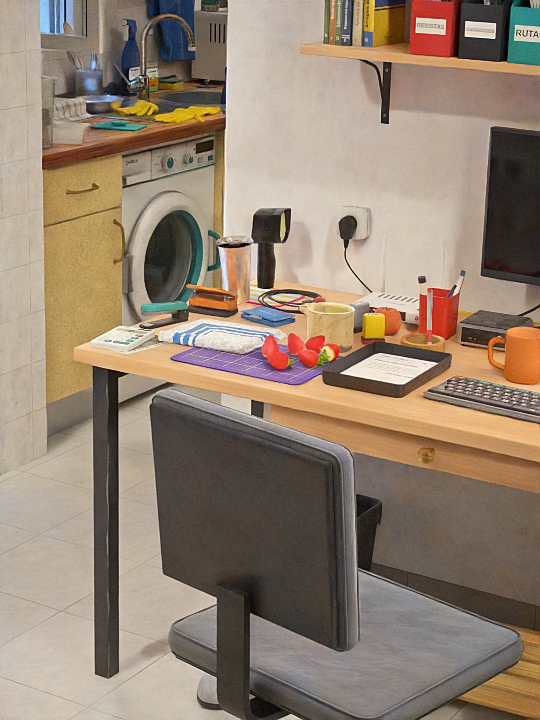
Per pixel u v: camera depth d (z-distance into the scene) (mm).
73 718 3363
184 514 2594
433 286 3697
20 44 4430
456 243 3641
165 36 5946
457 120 3569
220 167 5506
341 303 3704
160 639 3714
